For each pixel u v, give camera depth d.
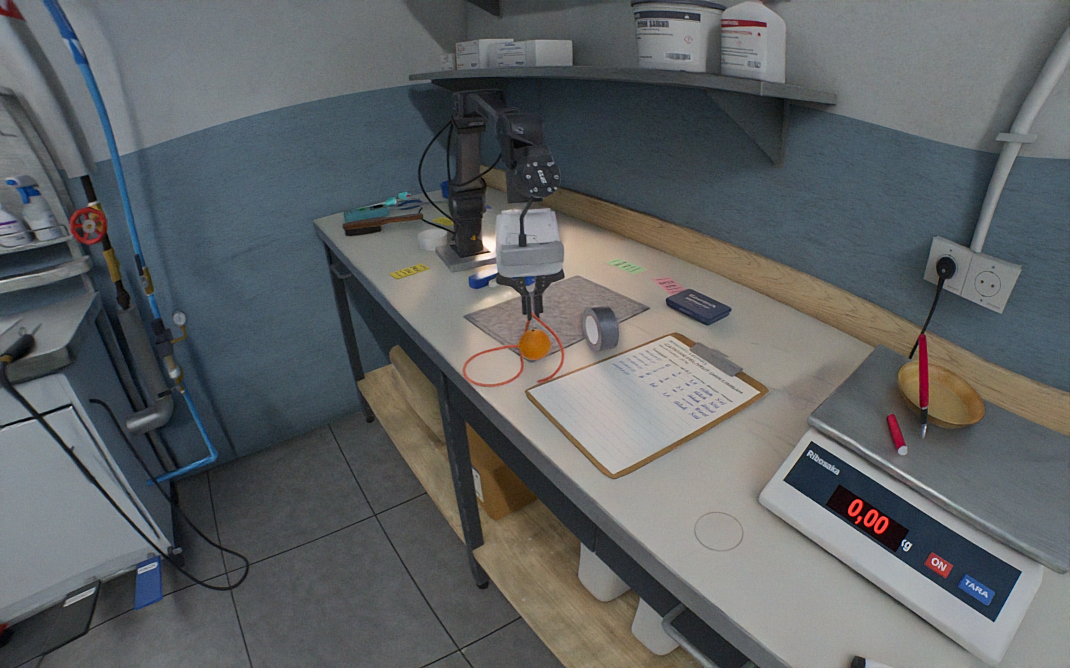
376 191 1.782
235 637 1.124
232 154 1.404
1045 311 0.550
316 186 1.638
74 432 0.954
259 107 1.393
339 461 1.848
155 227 1.322
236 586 1.282
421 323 0.968
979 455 0.442
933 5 0.547
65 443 0.947
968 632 0.333
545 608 1.096
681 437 0.662
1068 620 0.362
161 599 1.070
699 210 1.139
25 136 0.942
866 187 0.769
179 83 1.179
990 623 0.330
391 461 1.855
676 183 1.170
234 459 1.822
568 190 1.503
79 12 0.962
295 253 1.690
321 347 1.896
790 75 0.814
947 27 0.543
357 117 1.619
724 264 1.108
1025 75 0.498
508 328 0.933
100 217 0.958
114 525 1.097
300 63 1.408
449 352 0.875
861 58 0.673
